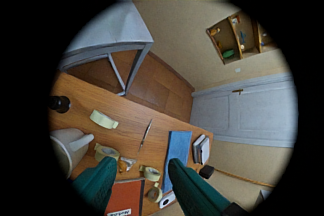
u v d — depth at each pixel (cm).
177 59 106.8
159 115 26.3
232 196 33.0
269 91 63.8
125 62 81.6
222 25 52.3
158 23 56.7
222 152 88.9
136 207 15.6
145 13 45.3
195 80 146.5
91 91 13.0
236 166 68.3
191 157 38.4
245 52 66.9
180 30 62.3
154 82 112.2
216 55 81.6
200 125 142.2
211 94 143.6
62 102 7.4
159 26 60.2
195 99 173.6
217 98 131.2
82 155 8.5
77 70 44.7
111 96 16.4
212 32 58.9
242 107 92.1
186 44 78.9
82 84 11.4
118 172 15.8
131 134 19.7
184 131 34.1
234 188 42.1
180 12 43.1
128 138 19.0
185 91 162.3
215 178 62.1
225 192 38.7
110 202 11.3
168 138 28.5
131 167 18.5
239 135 84.9
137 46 20.0
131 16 14.5
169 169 7.5
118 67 76.2
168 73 131.9
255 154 57.3
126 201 14.2
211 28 60.6
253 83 80.6
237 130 89.2
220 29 57.8
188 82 158.0
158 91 116.8
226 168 76.1
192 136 39.2
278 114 51.1
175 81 143.1
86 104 12.3
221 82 123.9
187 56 97.3
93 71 56.9
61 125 8.1
